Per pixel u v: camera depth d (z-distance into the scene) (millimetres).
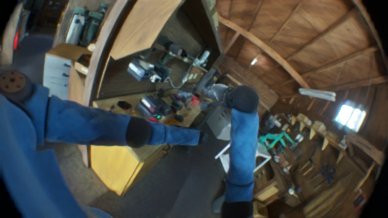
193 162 1950
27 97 56
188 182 1520
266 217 1176
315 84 2015
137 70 524
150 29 378
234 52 4280
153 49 512
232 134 255
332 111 1340
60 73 782
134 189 1011
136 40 406
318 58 1409
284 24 1464
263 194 1565
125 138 259
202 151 2375
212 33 793
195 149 2301
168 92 1388
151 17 367
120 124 236
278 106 4038
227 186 242
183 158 1900
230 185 235
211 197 1462
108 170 709
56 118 110
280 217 827
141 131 276
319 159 1121
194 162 1963
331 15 484
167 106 969
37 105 72
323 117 1516
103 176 798
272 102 4542
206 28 759
